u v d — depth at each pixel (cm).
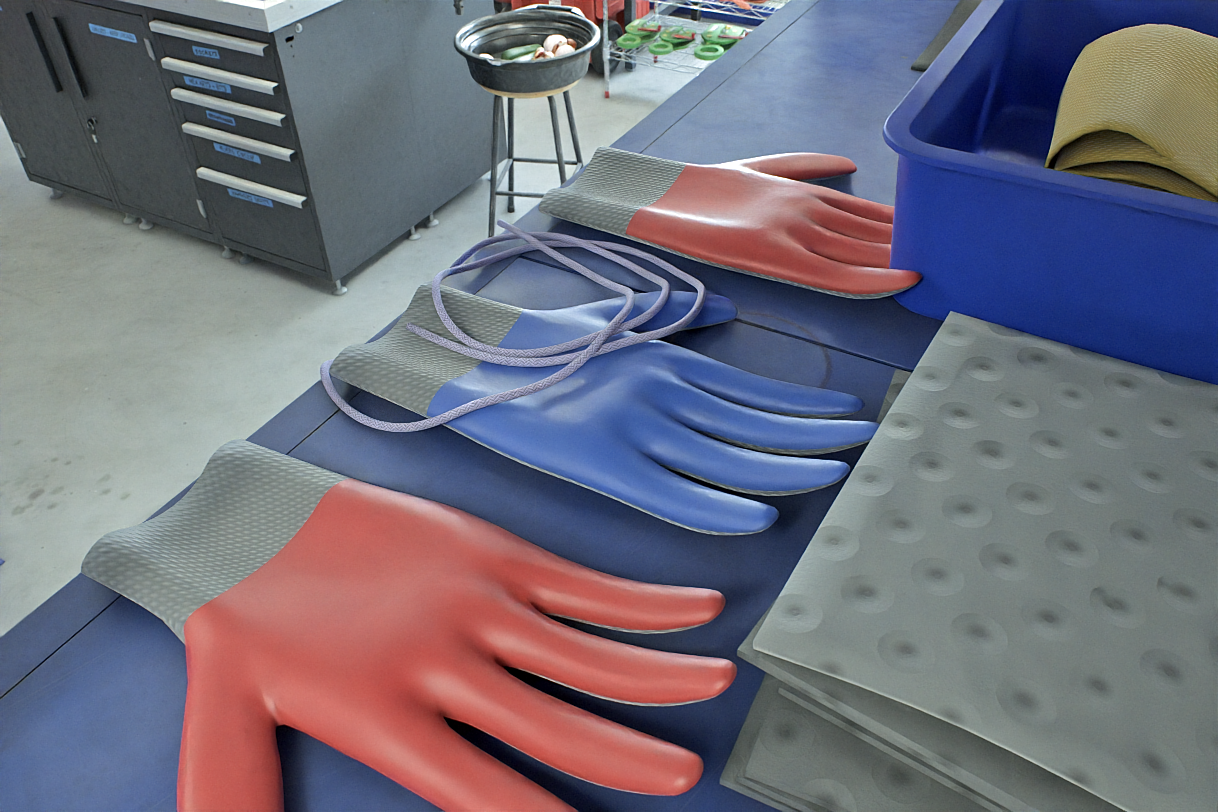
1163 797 24.6
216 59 265.7
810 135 63.0
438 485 39.3
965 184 41.8
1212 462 33.9
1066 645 27.9
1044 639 28.0
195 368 278.9
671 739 30.5
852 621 28.9
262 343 287.5
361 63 279.5
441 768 28.3
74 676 32.8
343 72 274.4
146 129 300.5
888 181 58.1
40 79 313.4
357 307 300.7
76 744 30.8
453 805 27.9
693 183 55.3
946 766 26.3
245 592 33.4
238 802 27.8
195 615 32.7
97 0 276.4
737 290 49.6
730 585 35.1
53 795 29.5
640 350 42.3
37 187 366.2
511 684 30.1
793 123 64.5
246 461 38.3
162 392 270.9
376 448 41.1
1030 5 60.2
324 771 29.9
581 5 419.8
